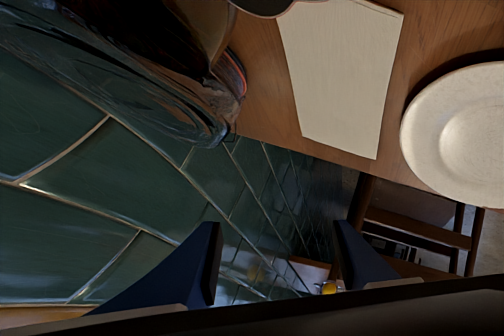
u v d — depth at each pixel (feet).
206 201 1.793
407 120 1.117
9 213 1.101
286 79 1.124
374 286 0.277
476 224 3.111
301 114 1.250
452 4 0.789
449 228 7.863
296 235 4.055
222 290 2.310
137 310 0.208
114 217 1.294
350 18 0.849
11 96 1.062
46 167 1.127
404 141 1.228
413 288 0.213
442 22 0.835
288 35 0.931
